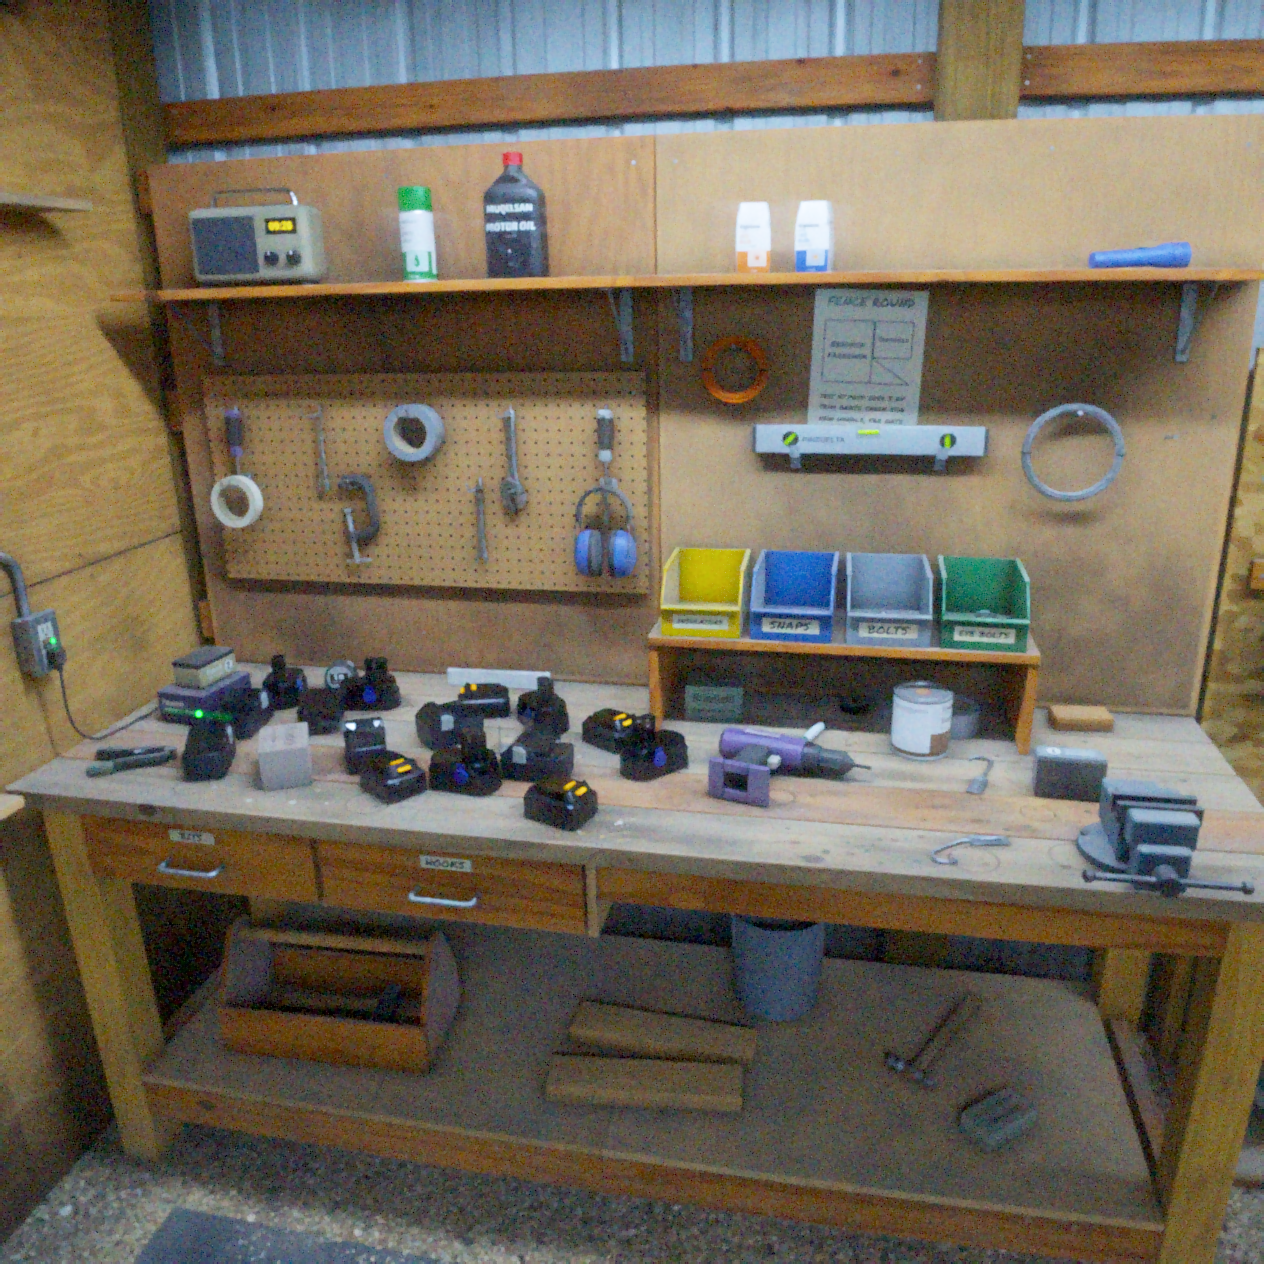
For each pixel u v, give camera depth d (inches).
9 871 75.29
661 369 80.15
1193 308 71.03
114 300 79.11
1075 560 78.20
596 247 78.27
